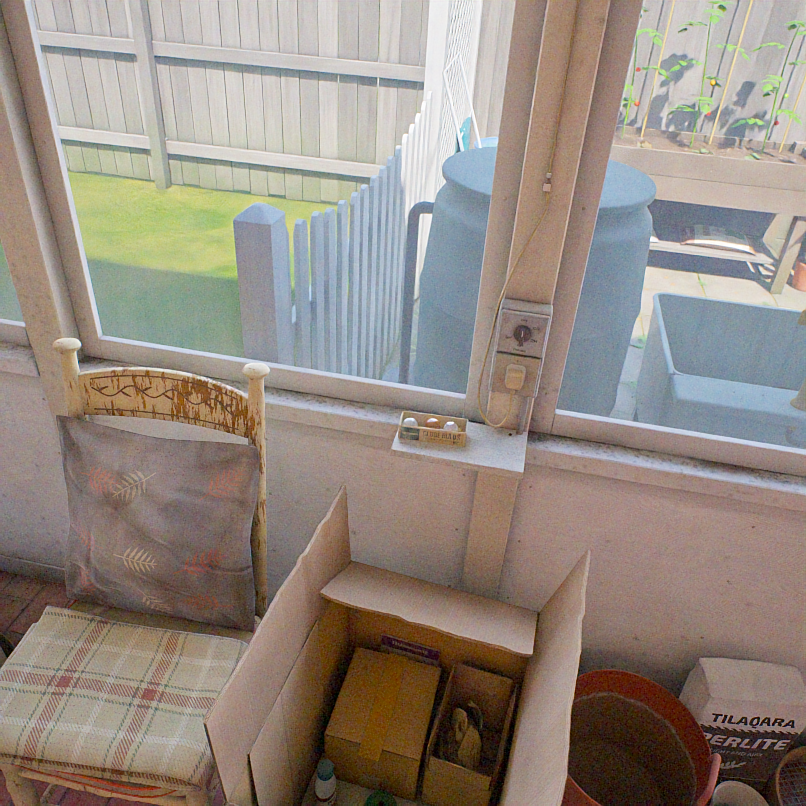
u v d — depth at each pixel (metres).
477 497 1.533
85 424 1.324
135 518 1.282
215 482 1.295
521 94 1.120
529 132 1.100
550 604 1.452
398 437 1.362
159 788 1.142
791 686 1.531
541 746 1.117
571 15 1.002
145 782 1.140
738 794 1.619
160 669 1.280
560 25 1.012
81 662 1.280
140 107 5.091
